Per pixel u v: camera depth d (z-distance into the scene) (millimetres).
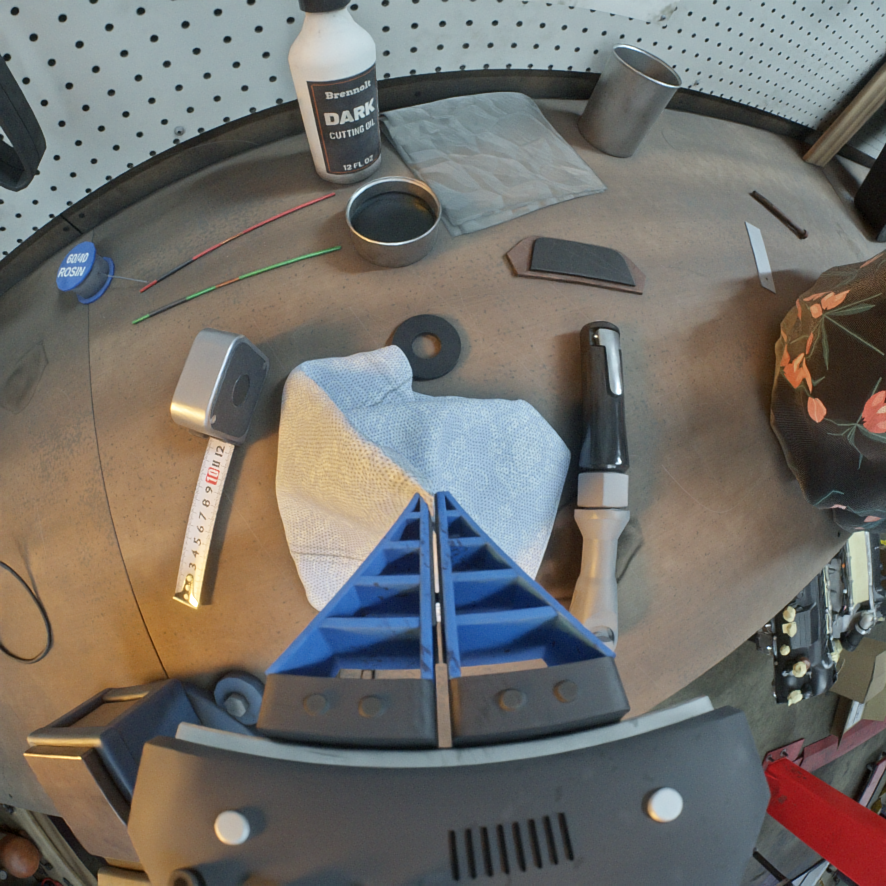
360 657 84
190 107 198
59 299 252
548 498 264
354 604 90
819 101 263
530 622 78
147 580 237
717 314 302
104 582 232
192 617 237
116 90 142
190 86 176
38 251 240
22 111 88
